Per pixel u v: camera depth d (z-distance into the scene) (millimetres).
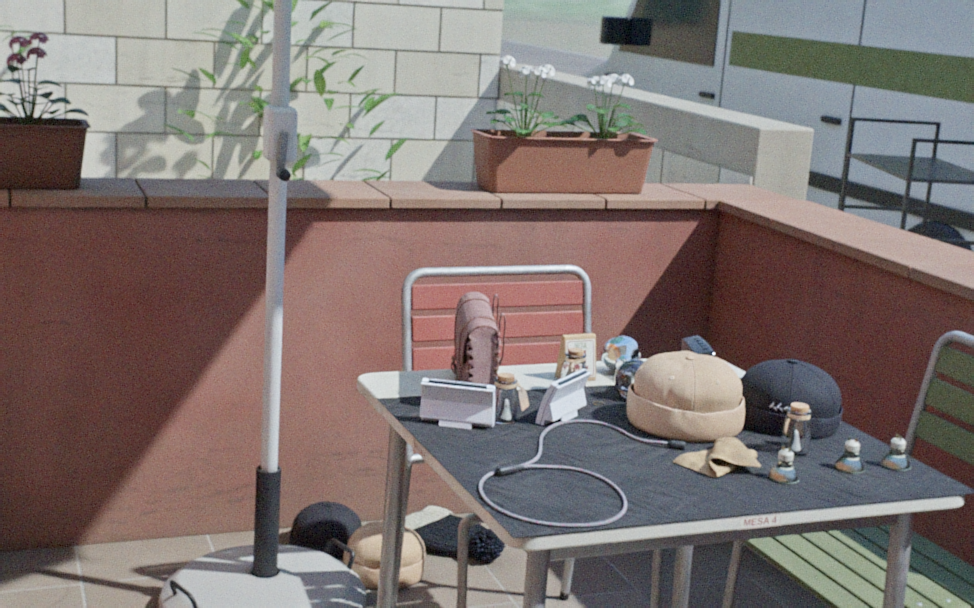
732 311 3911
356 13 6045
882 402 3270
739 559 2799
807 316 3557
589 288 3251
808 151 4318
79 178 3401
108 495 3547
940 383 2850
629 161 3887
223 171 6006
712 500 2097
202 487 3628
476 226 3723
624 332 3955
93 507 3541
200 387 3563
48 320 3393
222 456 3627
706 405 2345
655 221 3907
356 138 6181
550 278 3835
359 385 2587
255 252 3530
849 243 3368
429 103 6254
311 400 3676
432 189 3781
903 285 3188
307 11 5971
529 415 2443
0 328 3359
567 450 2275
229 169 6012
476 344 2406
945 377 3057
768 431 2423
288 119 2960
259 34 5923
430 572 3519
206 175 5984
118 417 3508
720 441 2302
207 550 3567
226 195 3469
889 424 3247
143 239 3426
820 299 3501
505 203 3714
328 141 6134
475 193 3761
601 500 2067
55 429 3461
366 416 3741
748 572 3650
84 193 3363
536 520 1960
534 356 3205
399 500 2633
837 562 2638
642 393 2389
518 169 3780
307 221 3558
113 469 3535
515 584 3482
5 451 3432
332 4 6001
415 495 3847
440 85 6252
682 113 4695
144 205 3389
